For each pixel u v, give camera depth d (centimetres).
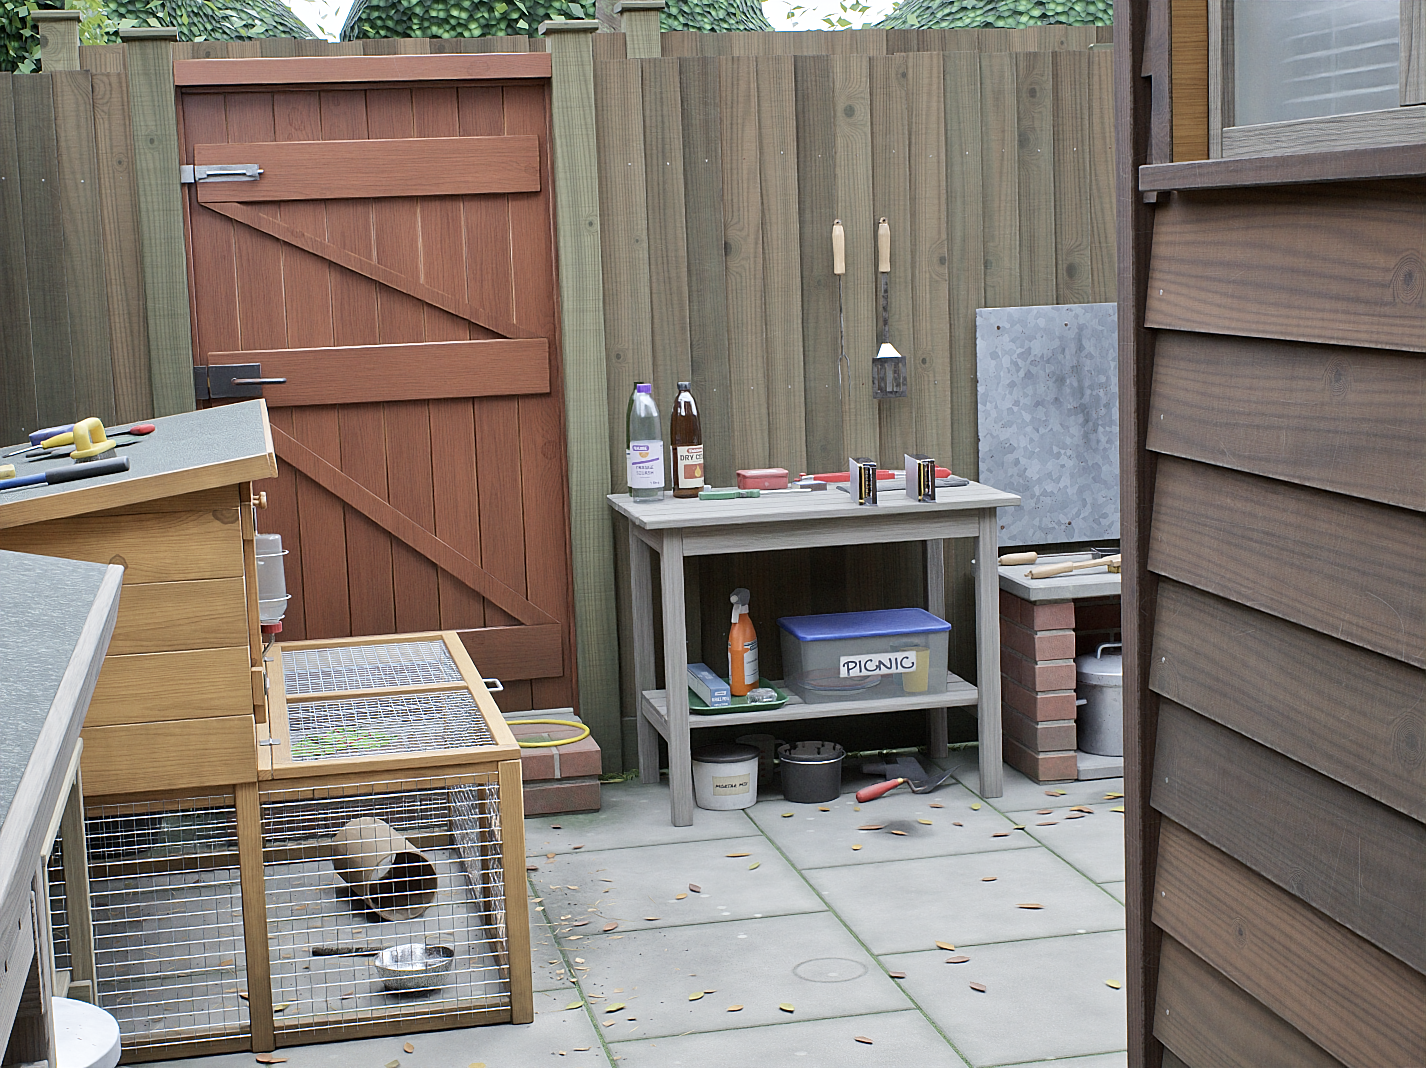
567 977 420.3
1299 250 195.4
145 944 449.6
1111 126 579.7
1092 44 683.9
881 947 430.8
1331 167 181.9
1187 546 221.9
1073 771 548.8
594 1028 393.7
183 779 377.1
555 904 466.1
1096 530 589.8
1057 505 586.6
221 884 489.8
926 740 589.3
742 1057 376.6
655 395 564.1
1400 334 177.8
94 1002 355.0
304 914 465.7
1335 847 195.5
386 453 557.0
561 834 520.1
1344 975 195.7
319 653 499.1
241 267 544.0
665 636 518.1
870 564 580.5
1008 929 438.9
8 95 522.2
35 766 109.6
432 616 564.2
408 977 409.1
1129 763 236.4
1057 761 547.7
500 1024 396.6
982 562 530.2
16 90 523.5
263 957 384.8
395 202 549.8
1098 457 587.4
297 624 557.3
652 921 452.2
